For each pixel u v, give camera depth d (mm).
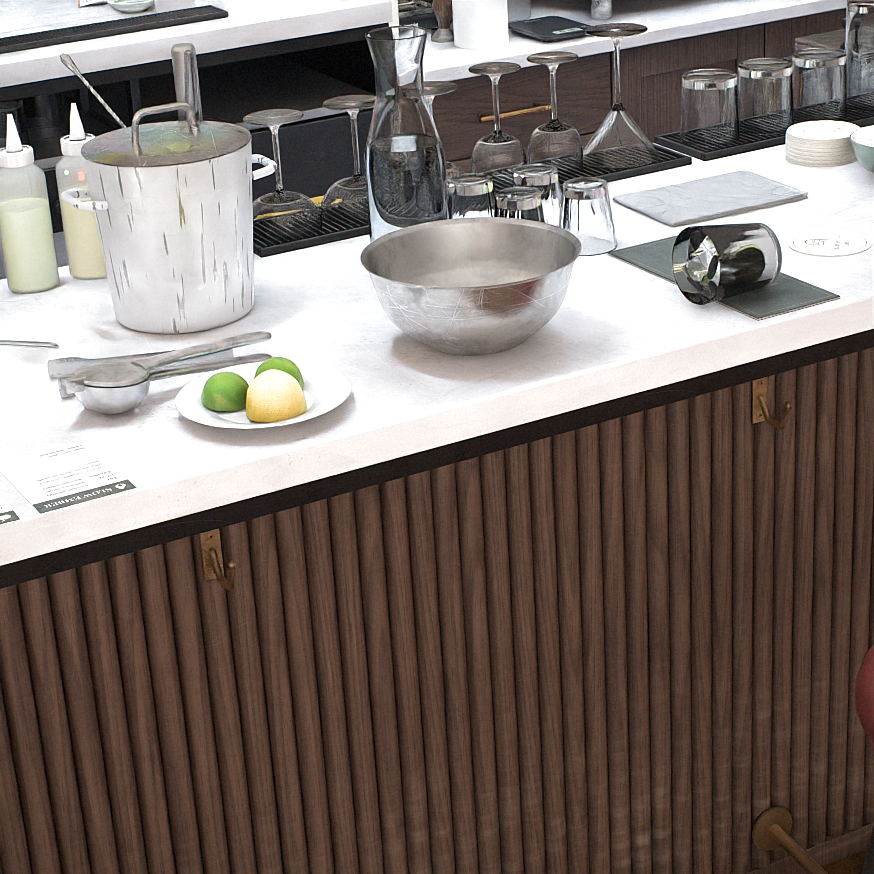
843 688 2678
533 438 2019
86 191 2139
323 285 2269
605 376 1999
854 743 2728
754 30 4260
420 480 2235
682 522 2443
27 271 2289
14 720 2090
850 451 2541
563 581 2388
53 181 3595
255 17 3681
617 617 2443
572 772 2494
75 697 2113
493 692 2399
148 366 1955
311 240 2398
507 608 2356
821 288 2157
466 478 2266
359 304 2203
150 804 2203
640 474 2386
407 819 2396
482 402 1937
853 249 2275
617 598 2433
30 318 2222
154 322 2141
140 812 2215
